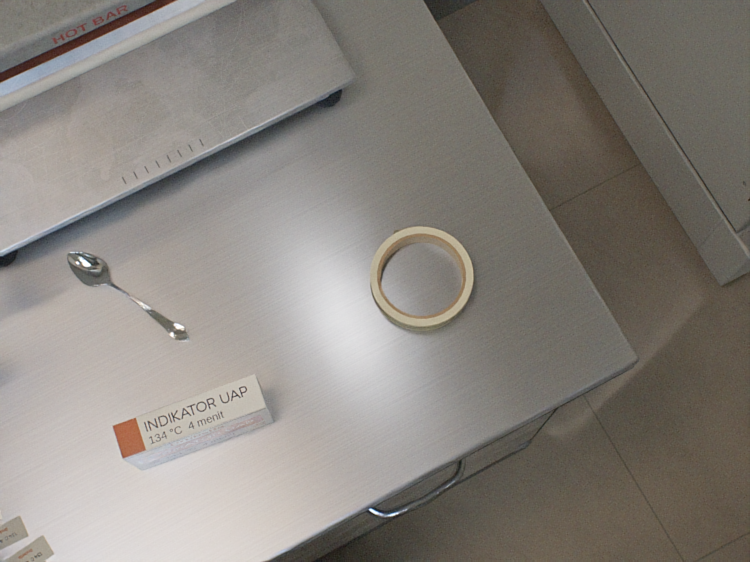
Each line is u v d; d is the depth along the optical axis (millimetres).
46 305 1152
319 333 1142
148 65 1135
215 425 1037
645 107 1944
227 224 1170
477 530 1963
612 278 2064
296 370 1134
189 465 1113
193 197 1177
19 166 1112
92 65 1133
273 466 1112
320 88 1128
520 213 1170
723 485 1977
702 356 2029
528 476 1983
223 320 1146
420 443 1116
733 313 2047
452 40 2175
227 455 1115
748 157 1706
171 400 1128
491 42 2173
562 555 1952
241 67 1134
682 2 1669
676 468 1984
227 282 1156
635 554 1952
